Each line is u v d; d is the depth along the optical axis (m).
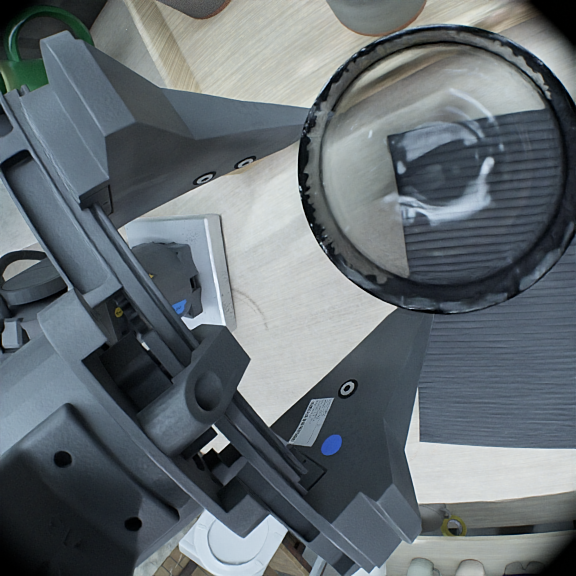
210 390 0.058
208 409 0.055
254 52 0.151
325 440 0.092
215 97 0.072
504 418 0.167
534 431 0.160
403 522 0.067
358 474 0.074
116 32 0.189
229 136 0.074
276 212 0.192
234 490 0.054
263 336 0.237
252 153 0.096
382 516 0.070
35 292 0.115
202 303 0.229
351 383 0.105
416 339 0.100
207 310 0.230
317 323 0.210
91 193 0.061
